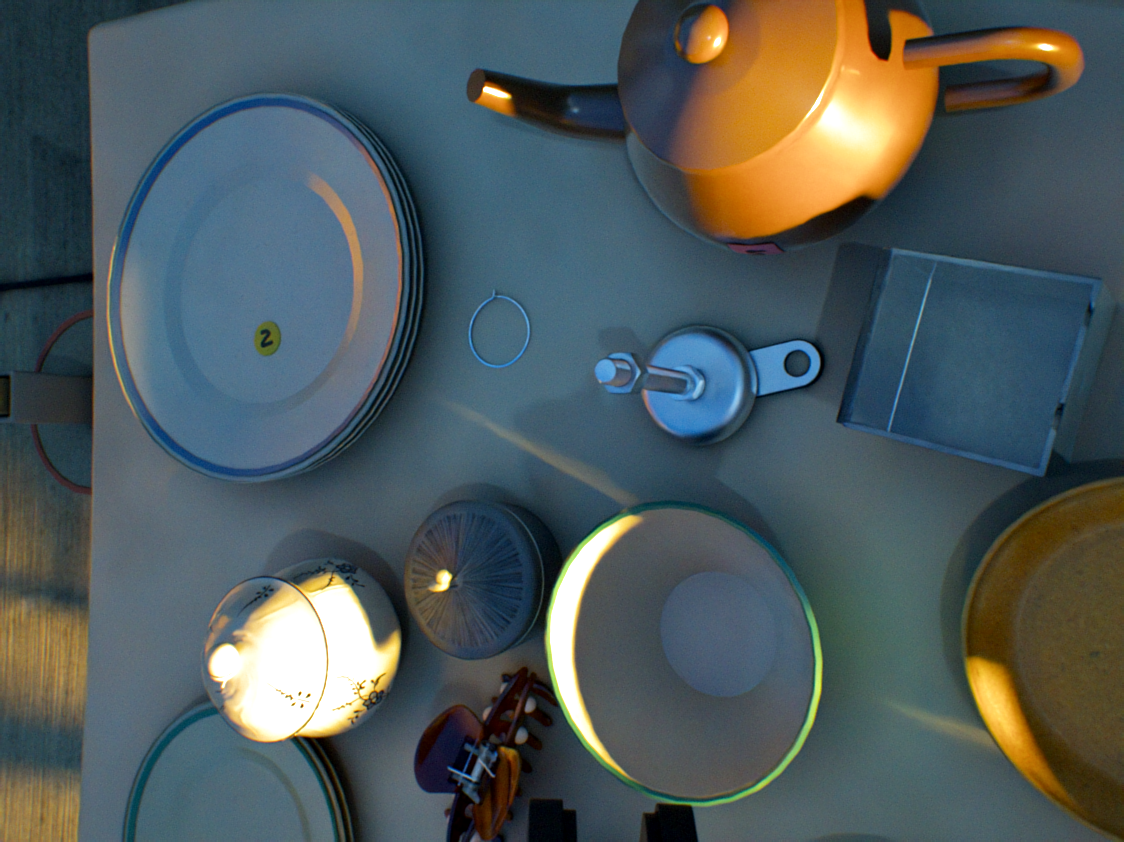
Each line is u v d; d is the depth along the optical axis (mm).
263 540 727
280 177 709
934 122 537
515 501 638
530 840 162
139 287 751
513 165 648
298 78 729
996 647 503
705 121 457
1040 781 484
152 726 764
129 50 802
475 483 651
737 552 535
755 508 569
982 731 516
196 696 747
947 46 440
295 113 692
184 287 744
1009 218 519
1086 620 494
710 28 434
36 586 1937
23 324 1984
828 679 549
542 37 642
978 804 516
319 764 672
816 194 477
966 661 496
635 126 479
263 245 714
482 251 656
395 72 692
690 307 591
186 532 759
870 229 548
